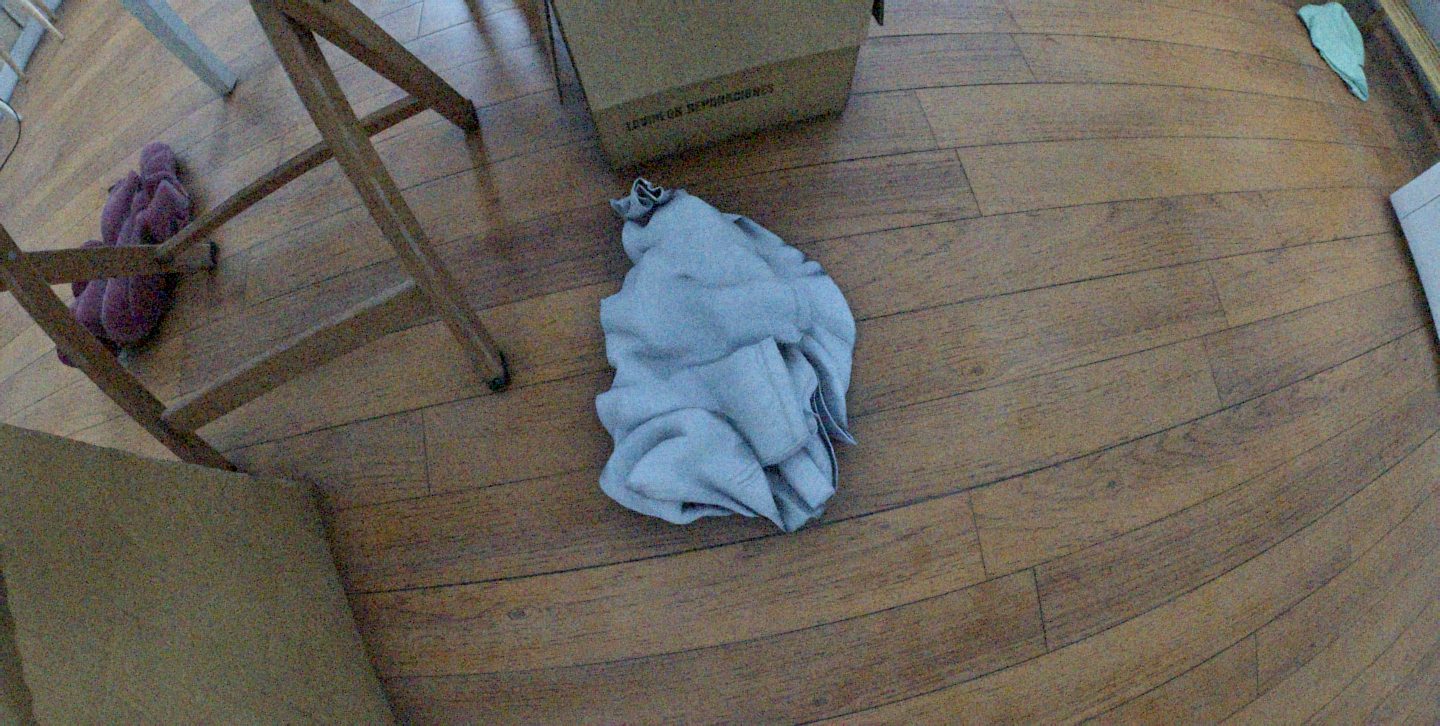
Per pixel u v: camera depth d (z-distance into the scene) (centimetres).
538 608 47.2
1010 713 44.0
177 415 40.4
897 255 53.9
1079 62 60.0
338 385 52.1
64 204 62.4
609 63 40.6
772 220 54.9
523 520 49.0
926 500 48.7
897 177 55.9
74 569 19.1
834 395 46.5
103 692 17.4
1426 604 41.4
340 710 38.6
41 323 26.4
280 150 59.8
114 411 52.1
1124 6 63.1
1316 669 41.9
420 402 51.6
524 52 61.1
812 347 47.6
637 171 56.5
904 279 53.3
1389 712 38.3
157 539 27.6
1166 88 59.4
